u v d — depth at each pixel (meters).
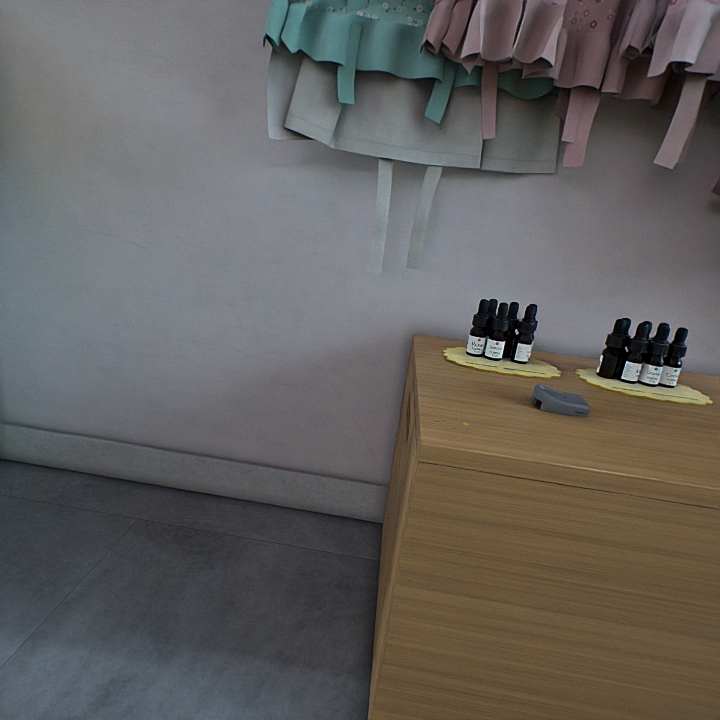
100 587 0.693
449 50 0.610
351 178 0.756
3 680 0.547
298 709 0.556
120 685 0.558
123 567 0.735
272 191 0.775
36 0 0.732
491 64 0.623
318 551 0.824
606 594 0.414
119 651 0.599
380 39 0.608
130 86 0.753
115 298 0.860
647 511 0.387
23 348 0.911
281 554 0.805
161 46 0.731
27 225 0.838
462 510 0.405
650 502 0.384
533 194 0.733
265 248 0.803
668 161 0.611
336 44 0.603
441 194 0.748
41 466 0.971
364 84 0.658
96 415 0.936
